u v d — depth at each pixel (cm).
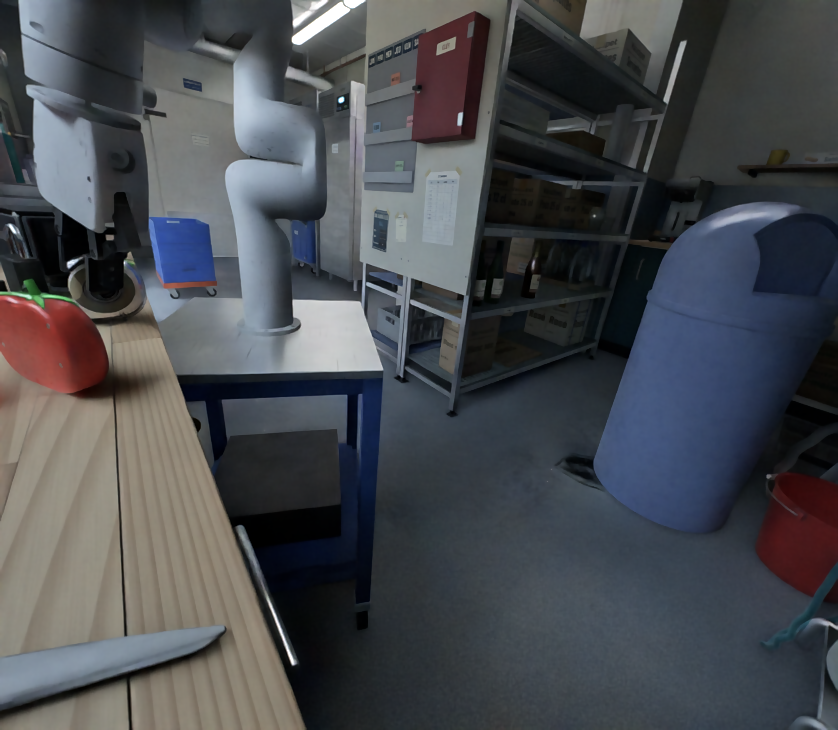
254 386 55.9
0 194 97.8
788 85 219.3
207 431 148.4
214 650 12.7
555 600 95.6
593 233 204.8
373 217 196.1
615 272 245.7
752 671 84.1
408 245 176.6
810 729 68.2
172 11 32.5
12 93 359.2
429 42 134.0
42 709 10.9
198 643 12.4
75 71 27.9
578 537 115.4
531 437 165.9
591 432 174.5
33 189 102.9
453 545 108.5
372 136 181.5
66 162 31.3
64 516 17.1
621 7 221.3
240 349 62.5
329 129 369.2
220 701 11.4
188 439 23.1
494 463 146.1
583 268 217.8
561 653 84.0
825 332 95.0
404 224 176.2
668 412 114.0
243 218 62.3
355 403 108.6
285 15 59.9
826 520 113.6
